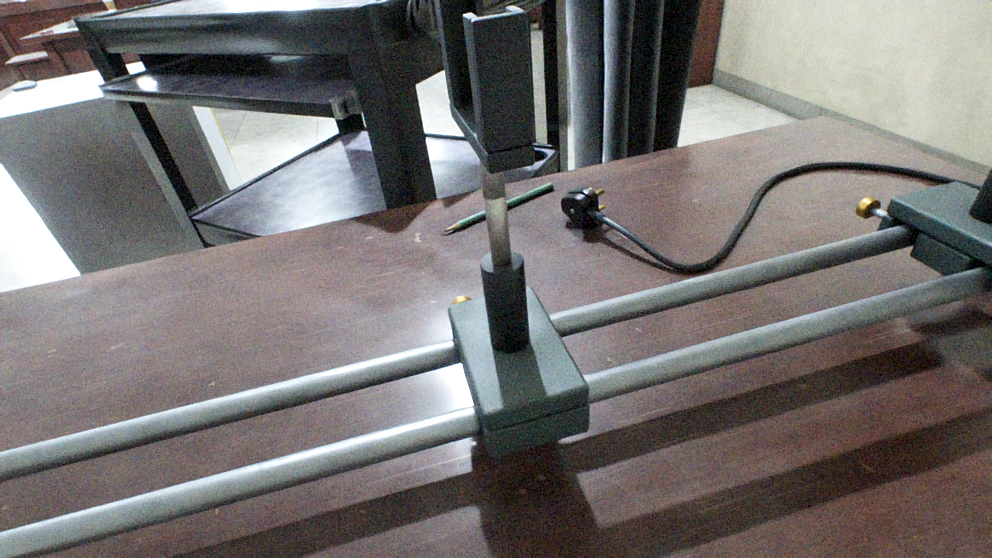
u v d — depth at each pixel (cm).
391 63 61.7
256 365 41.5
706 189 56.4
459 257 51.0
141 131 96.3
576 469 30.7
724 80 336.5
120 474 34.2
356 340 42.6
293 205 110.4
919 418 30.9
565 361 26.6
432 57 76.3
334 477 32.2
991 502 26.5
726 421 32.2
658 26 154.2
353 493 31.1
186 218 107.7
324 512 30.3
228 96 71.9
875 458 29.1
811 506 27.4
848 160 58.0
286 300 48.4
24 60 372.1
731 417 32.4
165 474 33.8
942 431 30.0
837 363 34.9
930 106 217.0
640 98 167.2
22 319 50.8
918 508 26.7
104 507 24.6
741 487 28.7
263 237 59.1
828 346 36.2
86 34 87.3
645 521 27.8
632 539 27.1
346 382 30.0
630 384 27.6
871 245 34.6
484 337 28.8
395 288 48.0
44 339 47.7
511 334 26.7
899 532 25.8
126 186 144.1
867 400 32.3
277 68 82.7
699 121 298.9
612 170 62.8
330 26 61.7
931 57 212.2
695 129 290.2
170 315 48.5
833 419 31.5
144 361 43.5
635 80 166.2
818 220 49.0
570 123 320.1
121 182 143.1
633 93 169.1
